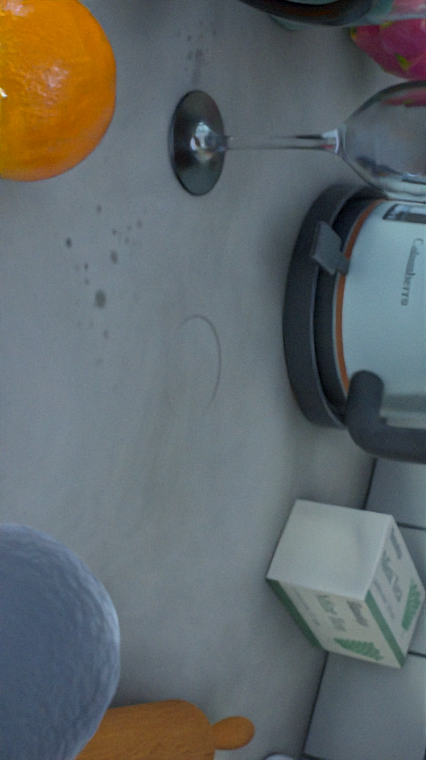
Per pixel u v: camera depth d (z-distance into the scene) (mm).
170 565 578
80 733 83
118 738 472
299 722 771
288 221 664
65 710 81
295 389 689
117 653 88
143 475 544
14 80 340
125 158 501
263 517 677
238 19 582
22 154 356
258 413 655
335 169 722
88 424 497
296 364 675
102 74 358
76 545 498
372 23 601
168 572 577
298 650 753
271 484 682
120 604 537
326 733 777
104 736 464
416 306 634
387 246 654
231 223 599
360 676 783
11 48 338
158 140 524
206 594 619
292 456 707
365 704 772
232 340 615
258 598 683
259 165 622
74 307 478
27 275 446
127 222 508
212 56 562
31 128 348
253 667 688
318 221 675
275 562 692
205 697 632
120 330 512
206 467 603
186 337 568
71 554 90
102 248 492
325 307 663
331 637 739
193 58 545
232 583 648
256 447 657
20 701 77
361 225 671
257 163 620
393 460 618
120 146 496
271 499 685
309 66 669
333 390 690
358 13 424
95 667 84
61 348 472
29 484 462
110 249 498
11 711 76
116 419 517
